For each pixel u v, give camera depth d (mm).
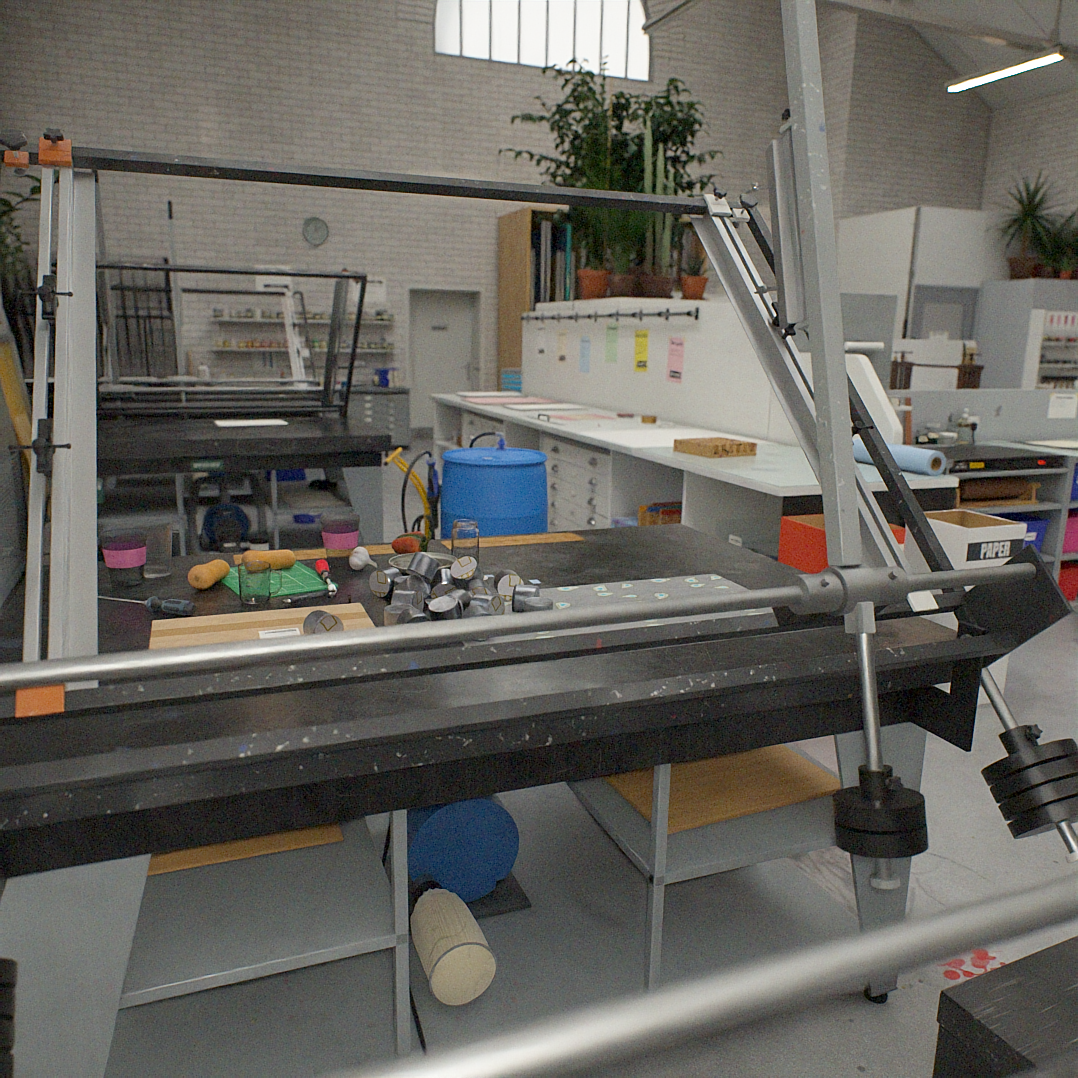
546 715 1337
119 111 10152
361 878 1720
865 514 1836
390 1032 1767
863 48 12175
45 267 1605
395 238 11534
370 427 5699
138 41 10078
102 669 1074
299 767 1368
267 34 10526
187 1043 1730
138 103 10202
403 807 1501
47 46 9784
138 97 10190
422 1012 1820
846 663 1533
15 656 1636
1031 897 644
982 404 5329
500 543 2590
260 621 1846
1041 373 11277
